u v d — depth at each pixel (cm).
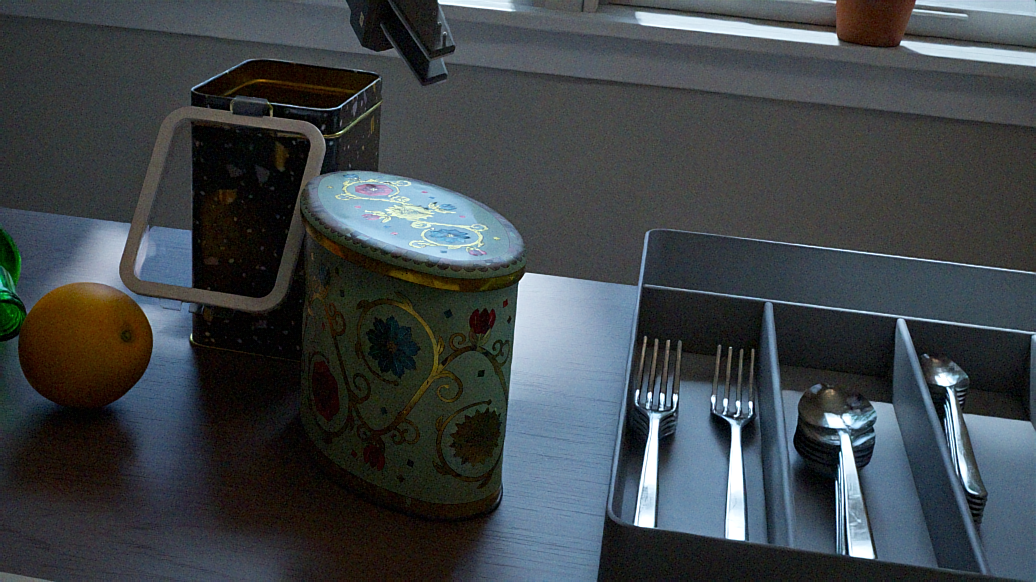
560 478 68.9
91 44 194.4
